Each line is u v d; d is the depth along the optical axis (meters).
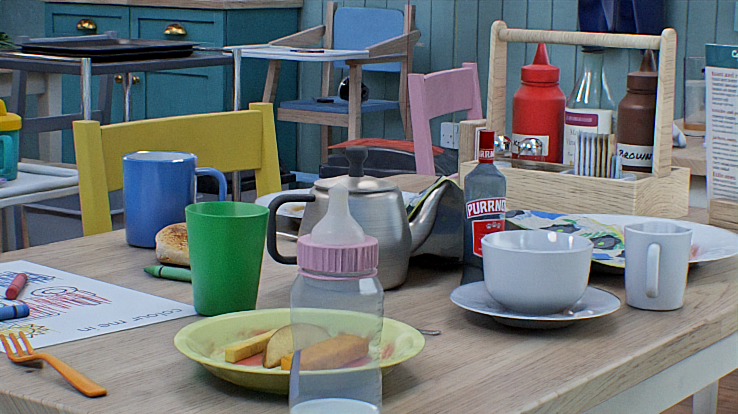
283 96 5.396
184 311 1.291
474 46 5.012
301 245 0.949
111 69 3.406
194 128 2.065
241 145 2.136
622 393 1.287
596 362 1.153
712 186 1.787
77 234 3.549
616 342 1.215
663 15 4.555
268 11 5.269
